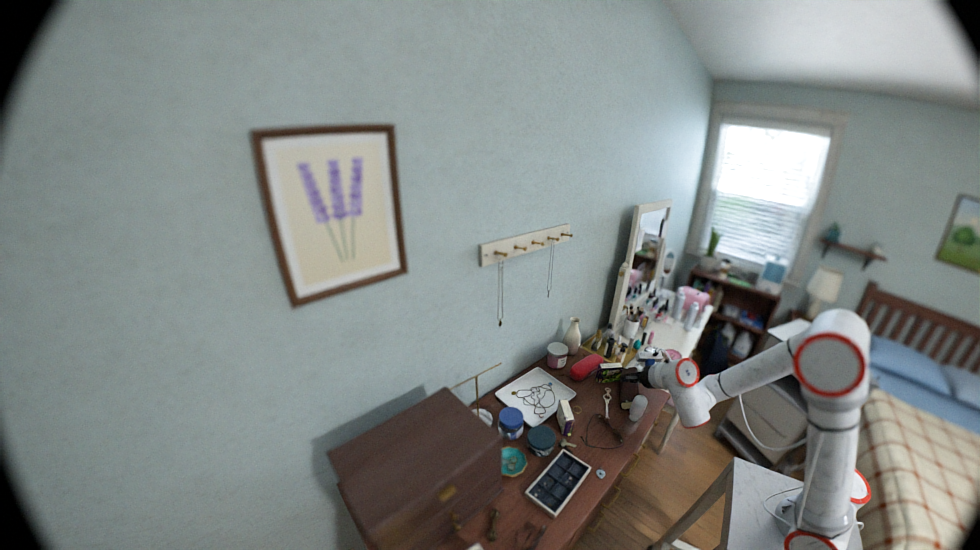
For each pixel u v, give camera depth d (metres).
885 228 1.289
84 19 0.128
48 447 0.185
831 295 1.549
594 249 1.172
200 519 0.390
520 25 0.570
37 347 0.175
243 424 0.436
